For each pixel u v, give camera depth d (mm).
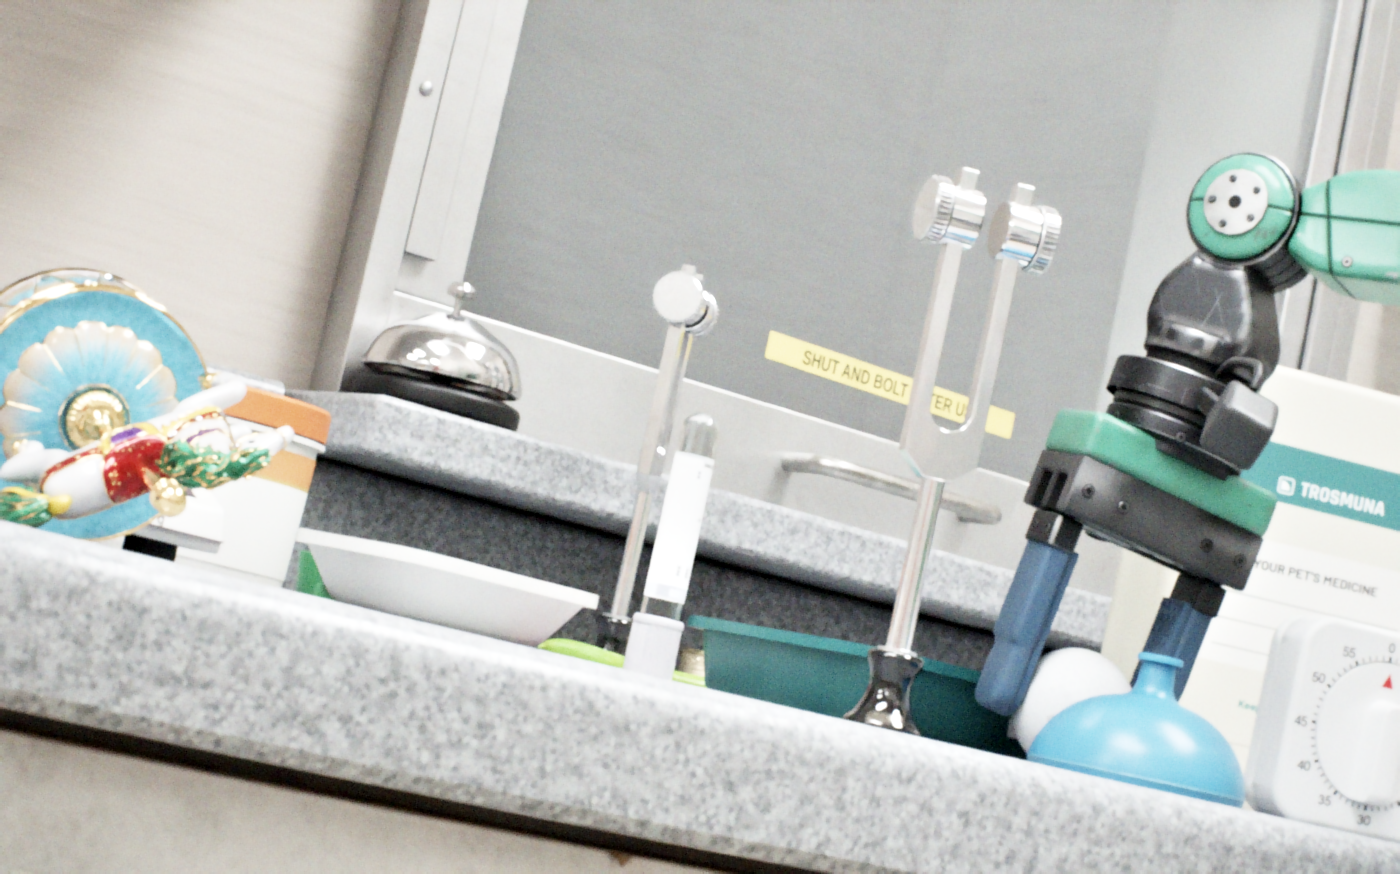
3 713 647
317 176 1327
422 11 1322
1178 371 934
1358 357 1713
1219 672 1179
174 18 1284
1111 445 932
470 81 1332
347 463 1323
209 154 1296
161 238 1285
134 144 1276
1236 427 883
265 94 1311
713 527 1320
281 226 1318
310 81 1323
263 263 1314
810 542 1350
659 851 748
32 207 1250
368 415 1226
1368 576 1193
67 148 1258
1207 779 855
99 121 1266
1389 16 1673
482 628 855
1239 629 1182
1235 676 1180
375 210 1312
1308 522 1190
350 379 1303
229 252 1304
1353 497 1194
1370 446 1197
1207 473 943
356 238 1322
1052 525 937
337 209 1334
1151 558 970
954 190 911
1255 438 883
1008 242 914
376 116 1337
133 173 1276
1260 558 1185
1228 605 1182
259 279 1313
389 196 1311
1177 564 949
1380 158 1671
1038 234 915
